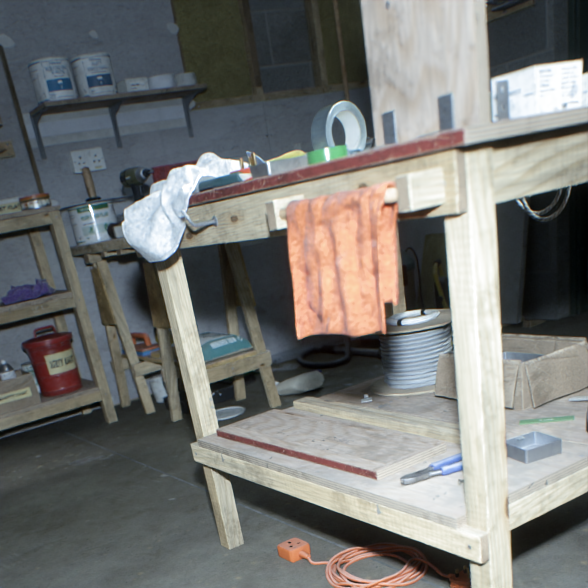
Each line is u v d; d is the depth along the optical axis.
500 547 1.148
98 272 3.332
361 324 1.065
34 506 2.576
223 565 1.876
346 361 3.734
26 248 3.445
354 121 1.575
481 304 0.985
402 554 1.755
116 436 3.248
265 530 2.028
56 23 3.185
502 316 3.821
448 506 1.188
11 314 3.137
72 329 3.657
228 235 1.361
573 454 1.291
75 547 2.165
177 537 2.095
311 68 3.926
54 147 3.316
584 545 1.637
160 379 3.755
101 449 3.098
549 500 1.249
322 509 2.089
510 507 1.202
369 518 1.335
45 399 3.364
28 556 2.168
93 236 3.293
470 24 0.857
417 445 1.422
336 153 1.140
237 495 2.313
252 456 1.610
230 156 3.746
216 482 1.875
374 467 1.356
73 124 3.329
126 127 3.449
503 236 3.708
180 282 1.679
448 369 1.683
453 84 0.905
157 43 3.418
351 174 1.048
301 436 1.610
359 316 1.061
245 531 2.047
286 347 4.229
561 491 1.260
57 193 3.376
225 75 3.651
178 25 3.476
